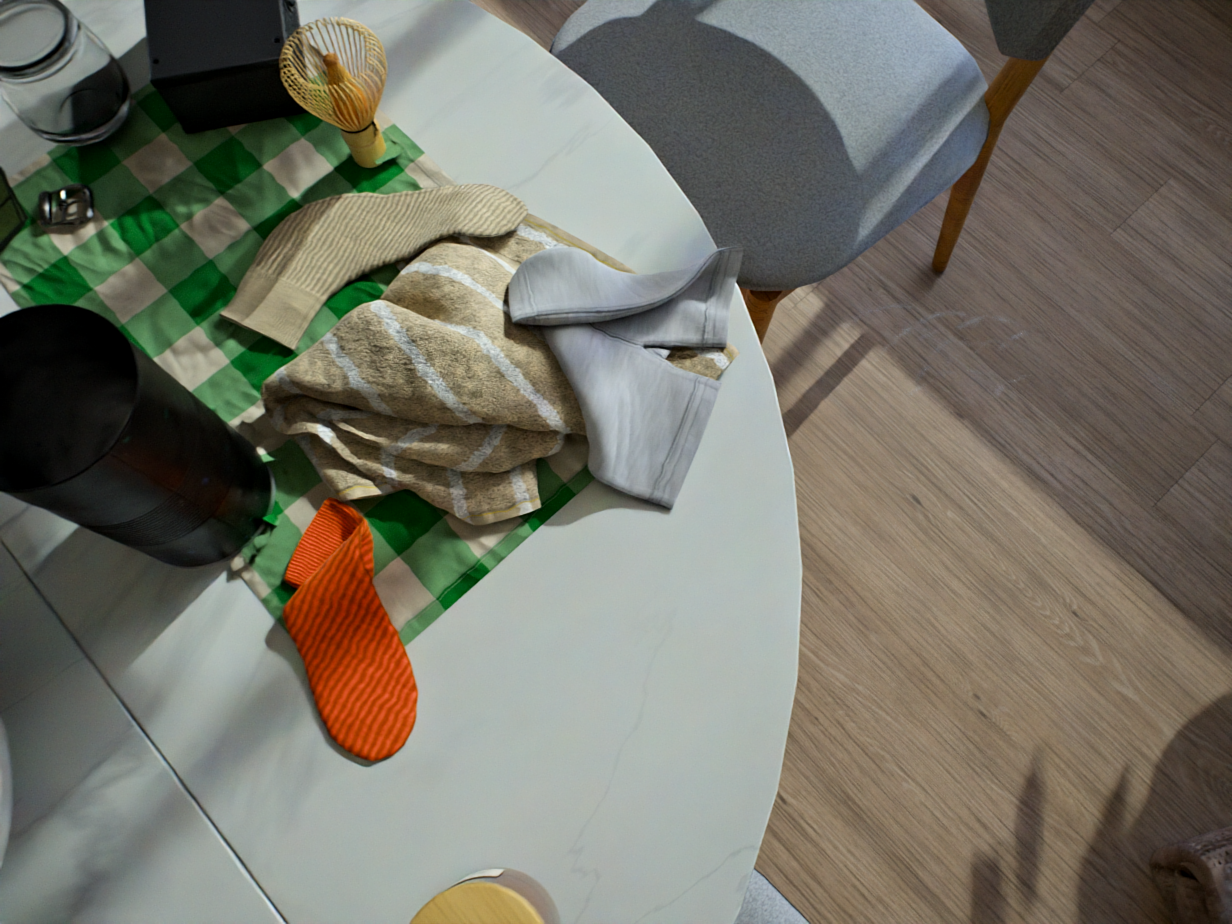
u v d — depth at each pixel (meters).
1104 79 1.665
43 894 0.604
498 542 0.667
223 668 0.645
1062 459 1.460
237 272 0.734
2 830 0.537
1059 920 1.270
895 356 1.515
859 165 1.073
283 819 0.615
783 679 0.637
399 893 0.601
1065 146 1.626
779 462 0.682
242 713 0.636
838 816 1.312
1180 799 1.312
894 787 1.322
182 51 0.717
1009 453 1.464
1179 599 1.394
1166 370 1.501
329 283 0.724
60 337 0.535
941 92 1.102
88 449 0.621
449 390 0.648
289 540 0.670
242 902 0.601
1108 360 1.508
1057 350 1.514
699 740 0.626
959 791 1.319
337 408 0.672
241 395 0.703
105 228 0.747
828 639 1.384
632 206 0.747
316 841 0.611
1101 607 1.392
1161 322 1.526
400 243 0.728
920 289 1.550
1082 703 1.352
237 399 0.702
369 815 0.615
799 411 1.490
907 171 1.073
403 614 0.653
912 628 1.387
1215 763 1.326
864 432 1.478
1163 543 1.419
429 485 0.663
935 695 1.358
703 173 1.074
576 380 0.650
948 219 1.380
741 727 0.628
